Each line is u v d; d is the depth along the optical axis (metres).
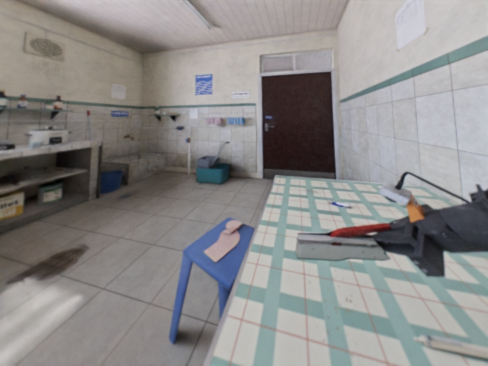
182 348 0.612
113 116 2.506
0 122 1.550
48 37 1.873
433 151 0.707
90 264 0.972
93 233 1.240
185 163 2.676
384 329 0.240
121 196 1.836
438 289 0.296
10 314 0.724
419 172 0.792
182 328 0.671
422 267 0.194
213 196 1.823
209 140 2.600
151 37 2.474
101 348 0.614
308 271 0.333
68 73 2.030
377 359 0.210
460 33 0.586
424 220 0.233
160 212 1.515
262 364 0.207
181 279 0.653
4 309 0.743
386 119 1.069
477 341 0.227
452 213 0.214
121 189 2.026
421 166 0.778
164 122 2.824
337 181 0.810
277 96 2.395
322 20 2.079
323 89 2.250
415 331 0.238
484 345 0.223
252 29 2.275
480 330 0.238
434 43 0.695
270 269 0.338
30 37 1.726
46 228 1.301
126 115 2.698
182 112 2.751
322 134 2.217
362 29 1.422
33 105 1.747
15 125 1.632
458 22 0.591
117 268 0.945
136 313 0.724
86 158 1.785
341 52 2.078
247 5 1.795
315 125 2.245
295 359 0.211
